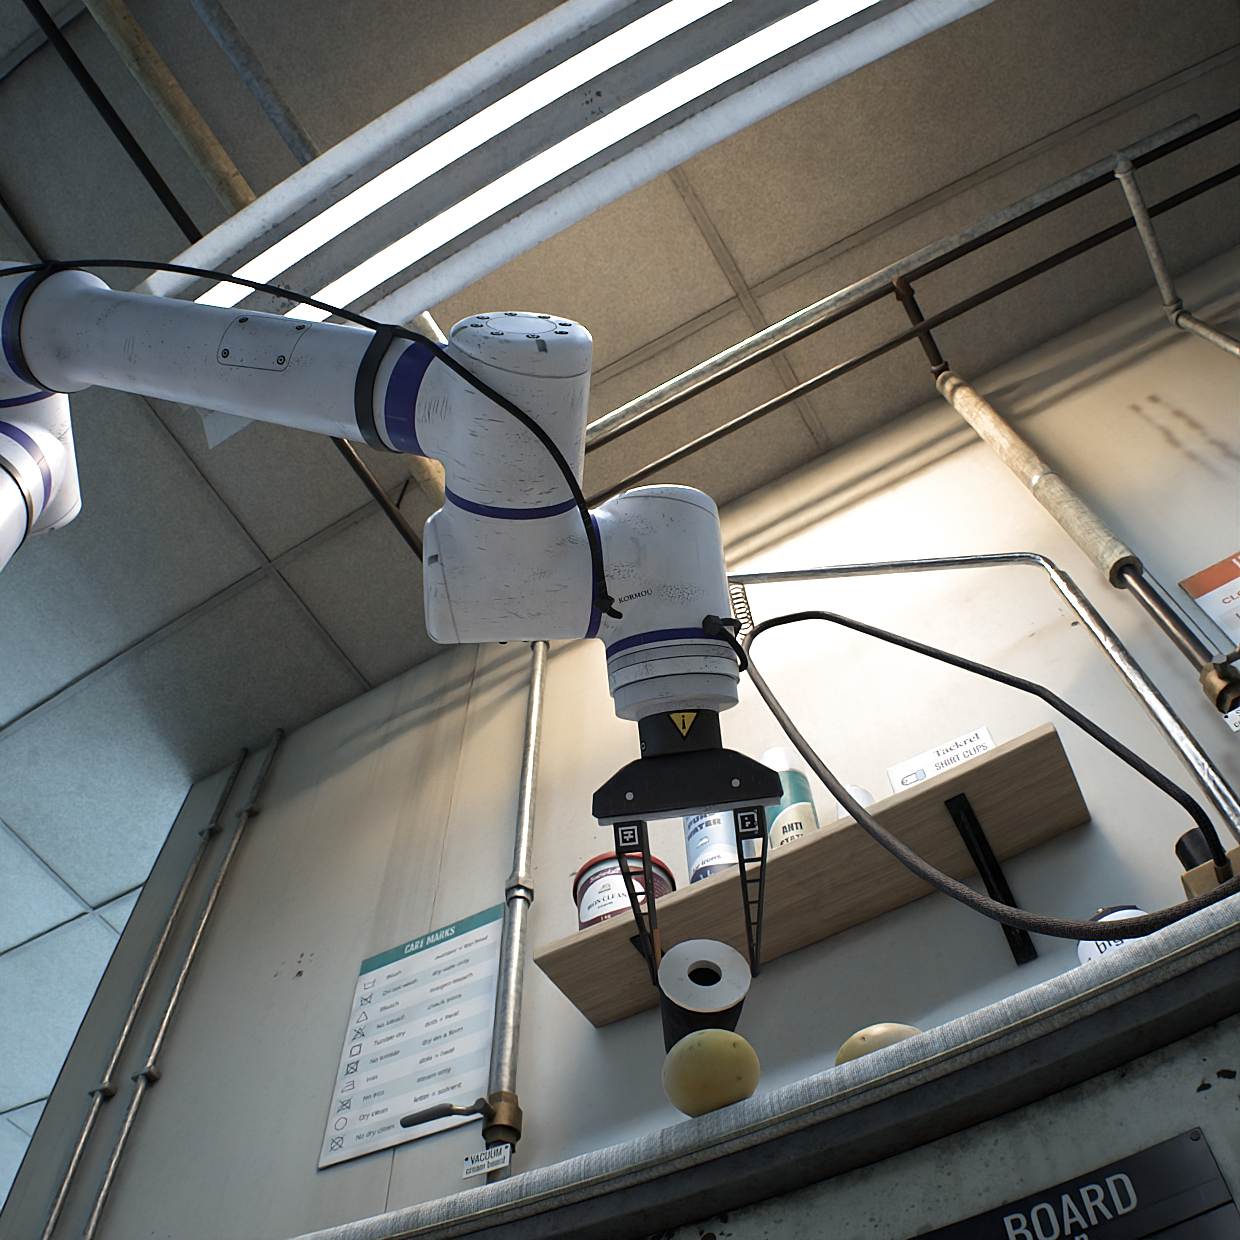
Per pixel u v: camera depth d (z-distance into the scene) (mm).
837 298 1879
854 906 1242
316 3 1863
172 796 2780
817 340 2217
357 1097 1454
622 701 811
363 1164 1345
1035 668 1447
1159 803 1153
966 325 2197
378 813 2104
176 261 1669
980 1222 422
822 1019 1175
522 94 1556
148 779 2752
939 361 2116
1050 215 2081
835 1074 496
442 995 1547
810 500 2201
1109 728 1285
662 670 791
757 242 2116
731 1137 493
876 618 1748
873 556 1903
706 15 1543
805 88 1562
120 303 856
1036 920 646
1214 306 1951
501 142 1636
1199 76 1933
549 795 1840
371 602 2506
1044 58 1920
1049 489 1589
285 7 1864
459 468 756
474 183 1668
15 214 2064
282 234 1698
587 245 2114
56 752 2711
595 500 2185
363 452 2321
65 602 2488
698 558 820
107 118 1784
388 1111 1400
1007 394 2117
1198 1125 404
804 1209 475
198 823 2538
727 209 2083
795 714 1660
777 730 1652
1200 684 1254
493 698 2240
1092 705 1332
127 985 2074
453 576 778
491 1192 542
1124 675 1217
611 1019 1332
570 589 798
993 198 2069
